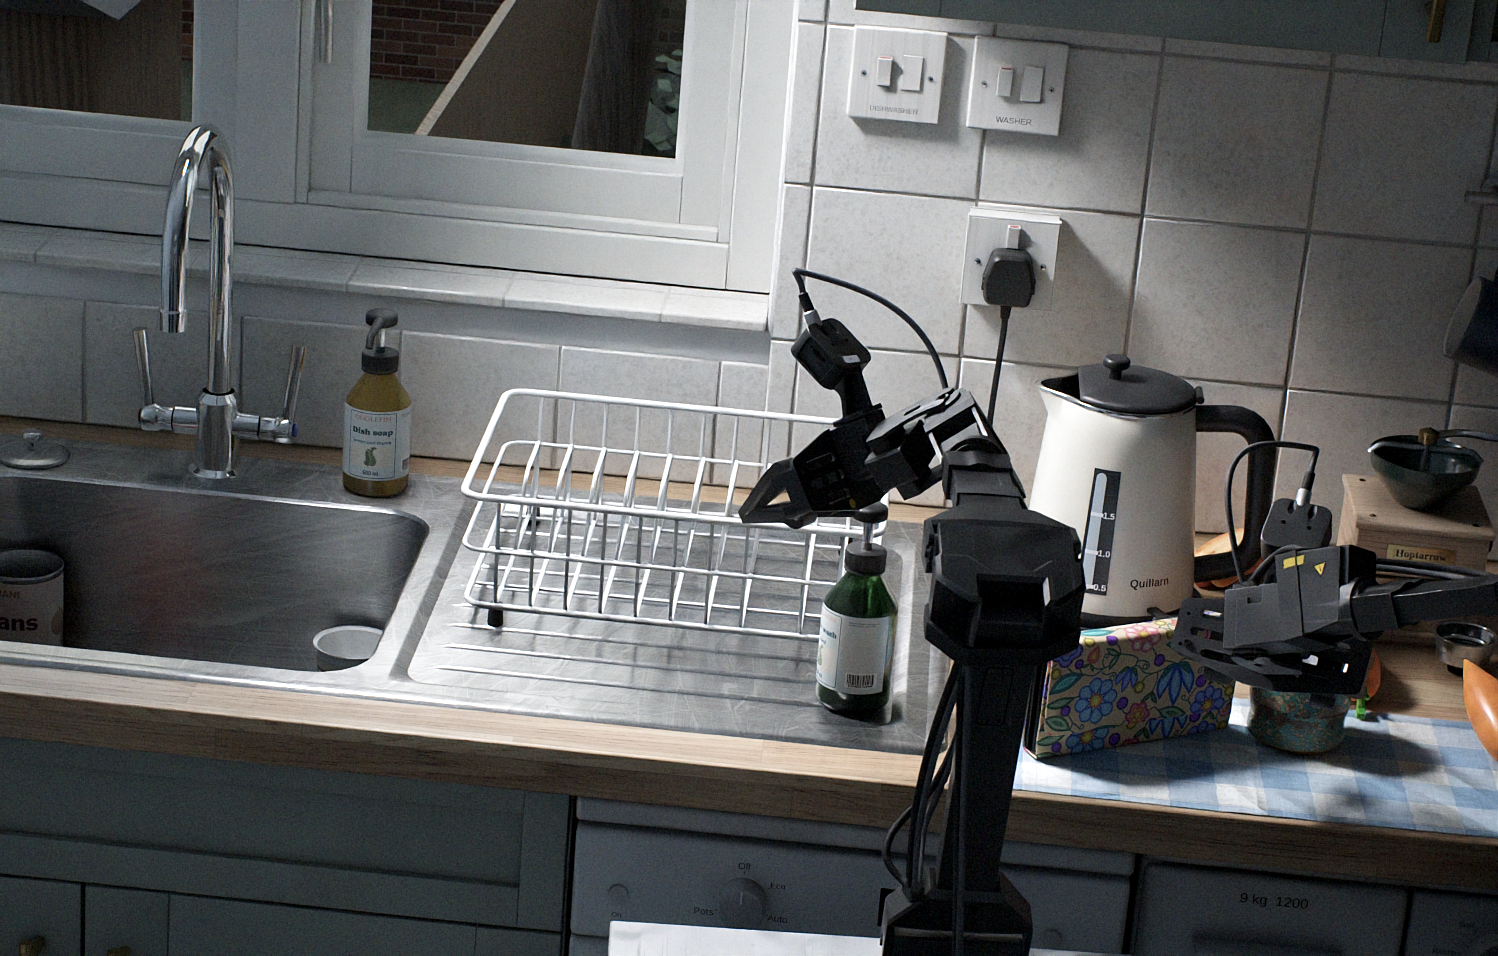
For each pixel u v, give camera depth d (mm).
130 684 2632
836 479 2528
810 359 2477
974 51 2971
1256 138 2987
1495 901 2634
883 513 2644
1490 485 3084
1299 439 3084
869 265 3059
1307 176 2995
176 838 2689
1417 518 2887
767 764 2581
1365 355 3050
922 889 2232
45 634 3003
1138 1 2648
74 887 2703
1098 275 3044
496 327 3118
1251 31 2649
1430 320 3033
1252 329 3050
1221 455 3095
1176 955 2672
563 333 3114
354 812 2667
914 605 2901
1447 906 2637
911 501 3136
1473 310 2996
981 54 2970
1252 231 3018
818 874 2626
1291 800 2586
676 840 2627
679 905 2646
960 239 3043
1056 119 2986
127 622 3075
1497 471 3079
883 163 3023
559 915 2676
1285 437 3084
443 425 3148
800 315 3083
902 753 2617
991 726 2152
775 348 3094
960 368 3088
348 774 2647
